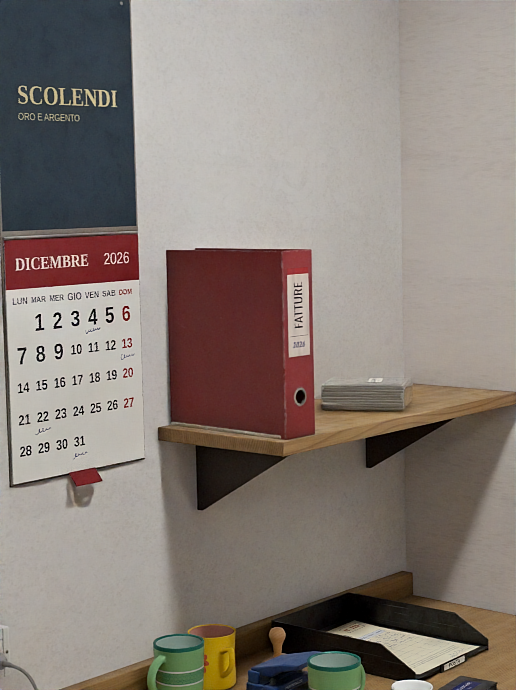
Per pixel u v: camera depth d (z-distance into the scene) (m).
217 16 2.759
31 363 2.455
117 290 2.593
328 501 3.077
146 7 2.622
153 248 2.663
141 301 2.646
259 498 2.913
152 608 2.704
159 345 2.686
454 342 3.158
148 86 2.634
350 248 3.092
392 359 3.221
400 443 3.099
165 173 2.676
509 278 3.054
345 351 3.096
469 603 3.192
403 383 2.825
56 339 2.493
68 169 2.499
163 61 2.659
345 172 3.068
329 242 3.039
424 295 3.199
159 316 2.682
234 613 2.873
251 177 2.851
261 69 2.858
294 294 2.507
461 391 3.069
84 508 2.567
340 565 3.117
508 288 3.058
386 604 3.008
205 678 2.654
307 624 2.965
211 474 2.746
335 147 3.039
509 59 3.009
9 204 2.408
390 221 3.192
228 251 2.566
